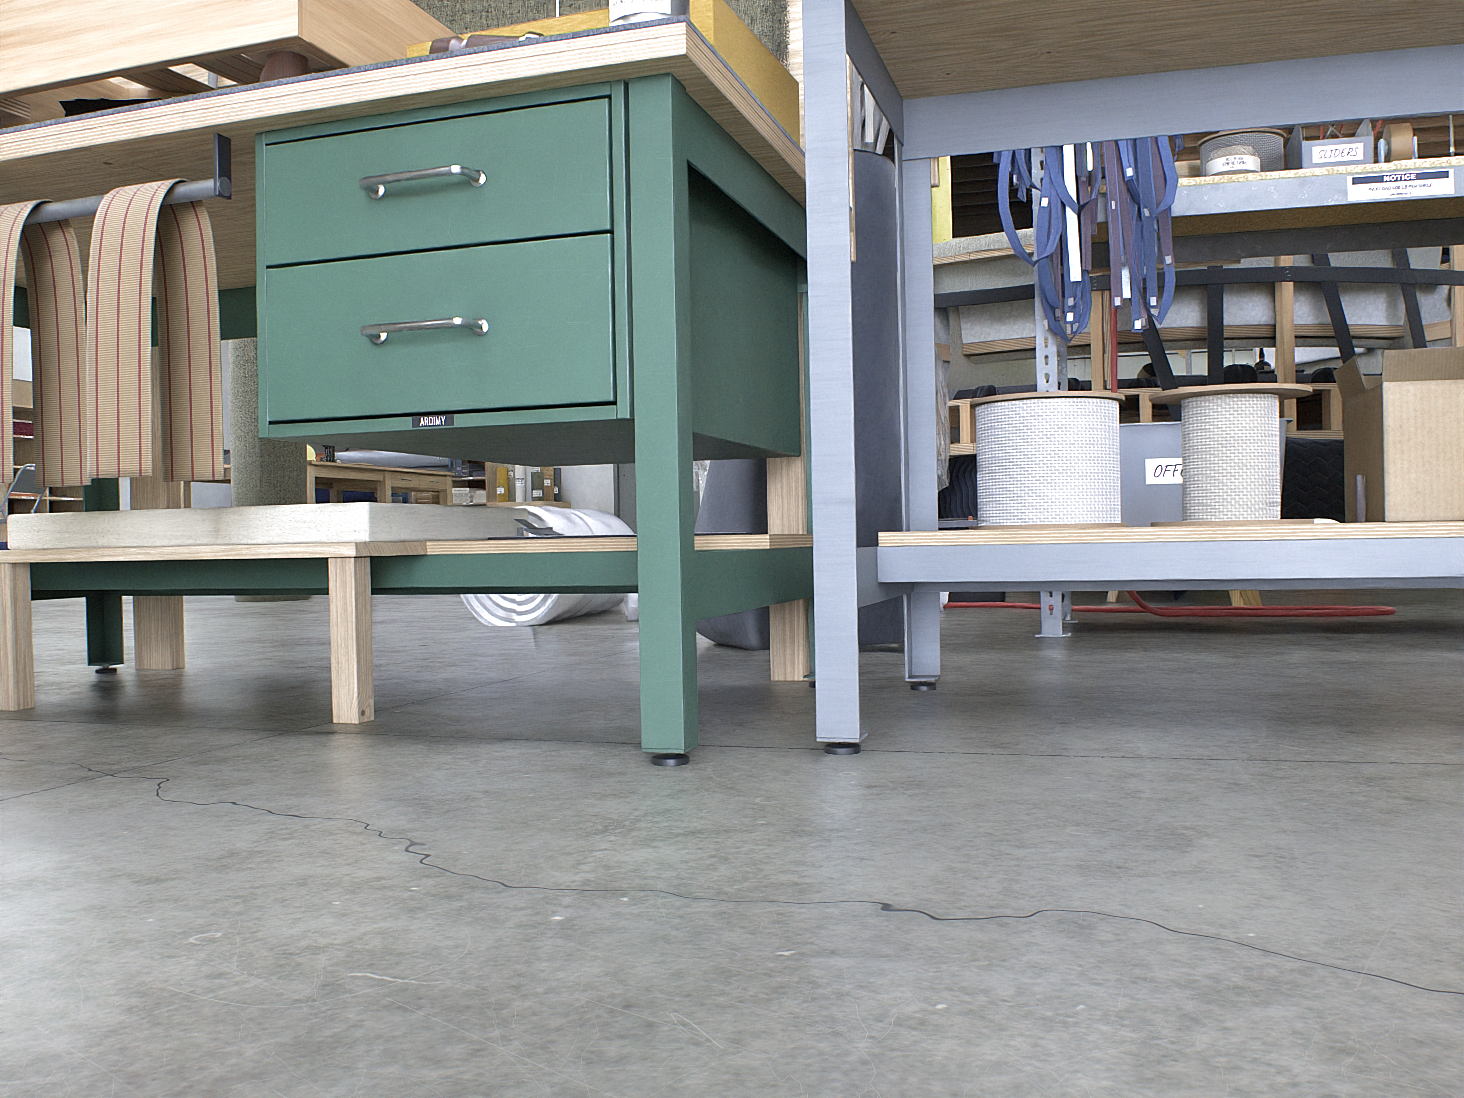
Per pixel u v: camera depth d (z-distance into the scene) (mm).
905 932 712
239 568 1822
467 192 1297
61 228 1495
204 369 1463
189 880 844
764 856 891
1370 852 854
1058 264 2631
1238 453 1550
